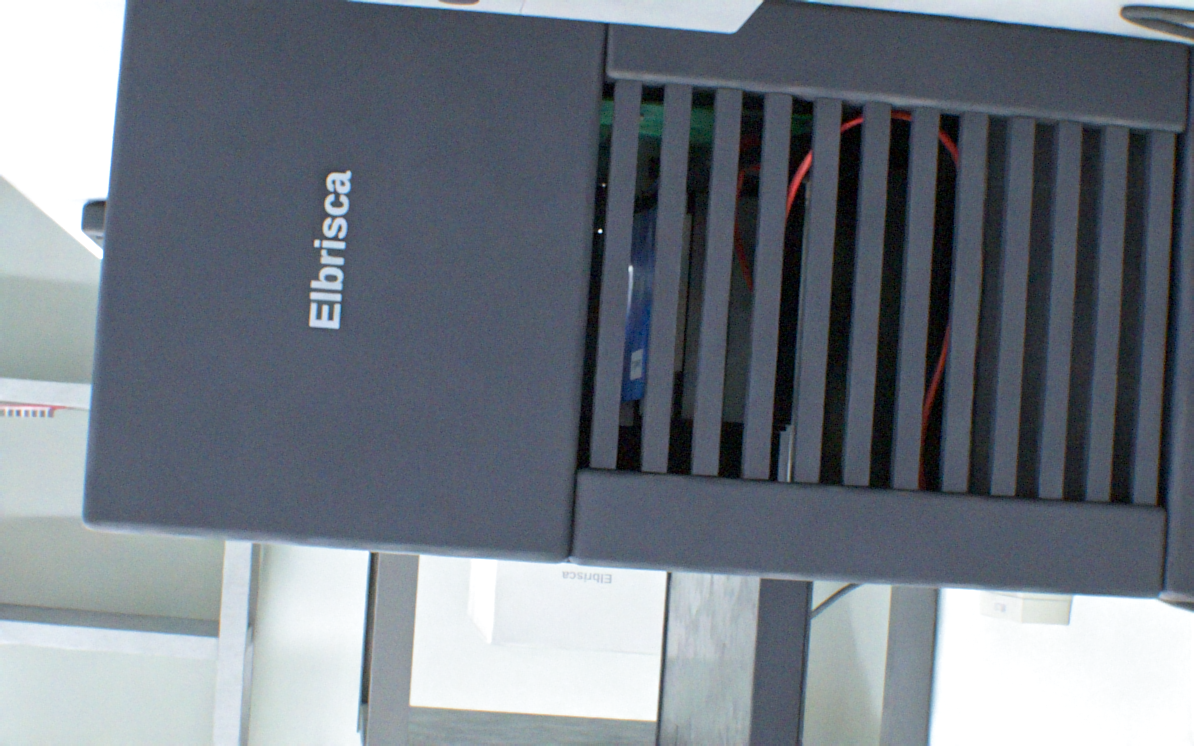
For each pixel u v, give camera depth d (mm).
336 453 727
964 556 746
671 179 744
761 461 743
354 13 734
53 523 3473
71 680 3466
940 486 751
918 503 745
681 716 1823
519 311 735
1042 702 1793
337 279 730
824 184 749
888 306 1021
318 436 727
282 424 726
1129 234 783
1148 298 758
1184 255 759
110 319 722
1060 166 757
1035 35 756
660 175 746
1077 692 1708
